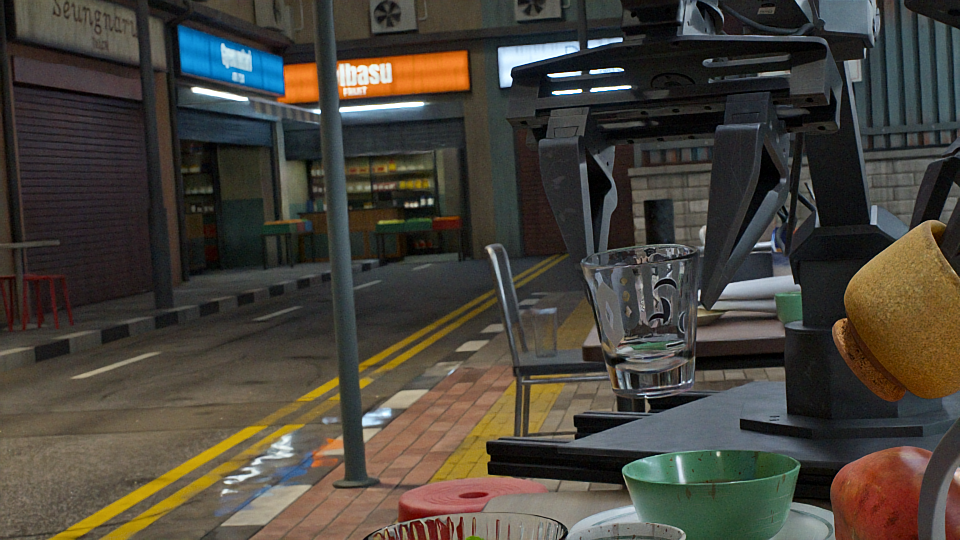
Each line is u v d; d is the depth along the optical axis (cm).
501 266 473.2
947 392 72.5
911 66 802.2
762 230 63.4
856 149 111.6
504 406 684.8
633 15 64.9
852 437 113.7
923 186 80.3
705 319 247.6
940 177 79.0
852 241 118.1
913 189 795.5
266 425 669.9
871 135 809.5
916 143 804.3
